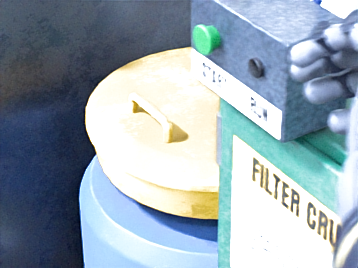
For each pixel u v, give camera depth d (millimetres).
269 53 986
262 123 1032
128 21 1816
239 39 1027
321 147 1050
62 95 1805
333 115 516
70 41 1764
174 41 1895
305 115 1011
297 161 1066
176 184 1403
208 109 1547
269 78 998
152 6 1831
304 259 1108
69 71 1791
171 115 1534
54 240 1941
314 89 512
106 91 1608
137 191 1463
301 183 1071
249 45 1013
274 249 1158
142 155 1447
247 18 1008
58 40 1749
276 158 1101
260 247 1185
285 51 961
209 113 1537
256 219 1175
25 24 1699
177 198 1426
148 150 1454
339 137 1039
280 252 1148
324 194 1039
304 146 1053
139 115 1536
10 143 1786
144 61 1694
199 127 1503
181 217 1528
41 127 1809
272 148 1102
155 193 1440
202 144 1463
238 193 1195
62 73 1784
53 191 1888
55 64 1767
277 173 1106
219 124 1187
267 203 1143
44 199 1884
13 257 1903
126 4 1797
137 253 1486
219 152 1206
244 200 1187
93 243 1565
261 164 1131
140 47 1856
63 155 1864
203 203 1420
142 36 1848
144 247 1481
